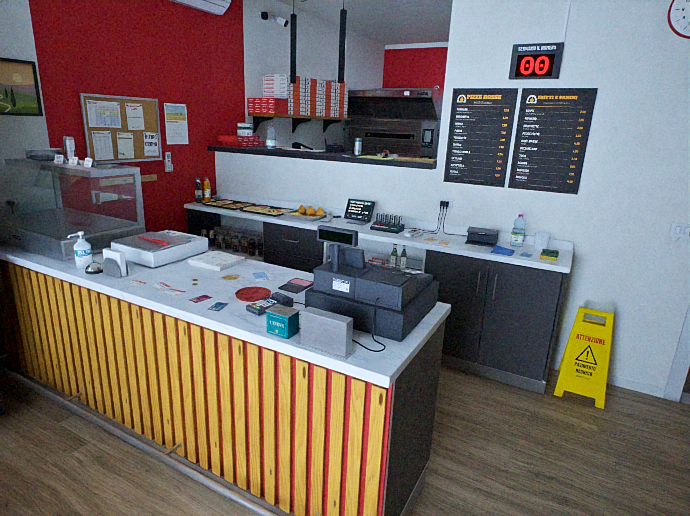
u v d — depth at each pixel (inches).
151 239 92.46
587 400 113.37
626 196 109.64
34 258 92.14
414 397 67.50
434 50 269.39
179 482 83.05
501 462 91.15
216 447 76.53
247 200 167.63
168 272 86.95
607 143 109.00
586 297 119.38
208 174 170.76
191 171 163.21
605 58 105.27
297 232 138.45
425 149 231.17
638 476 88.83
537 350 110.76
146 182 147.34
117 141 135.40
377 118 242.19
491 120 120.40
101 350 87.43
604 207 112.47
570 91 110.00
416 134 233.69
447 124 126.57
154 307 73.29
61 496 79.04
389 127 239.98
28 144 114.69
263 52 185.96
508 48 114.66
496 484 85.46
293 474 69.60
